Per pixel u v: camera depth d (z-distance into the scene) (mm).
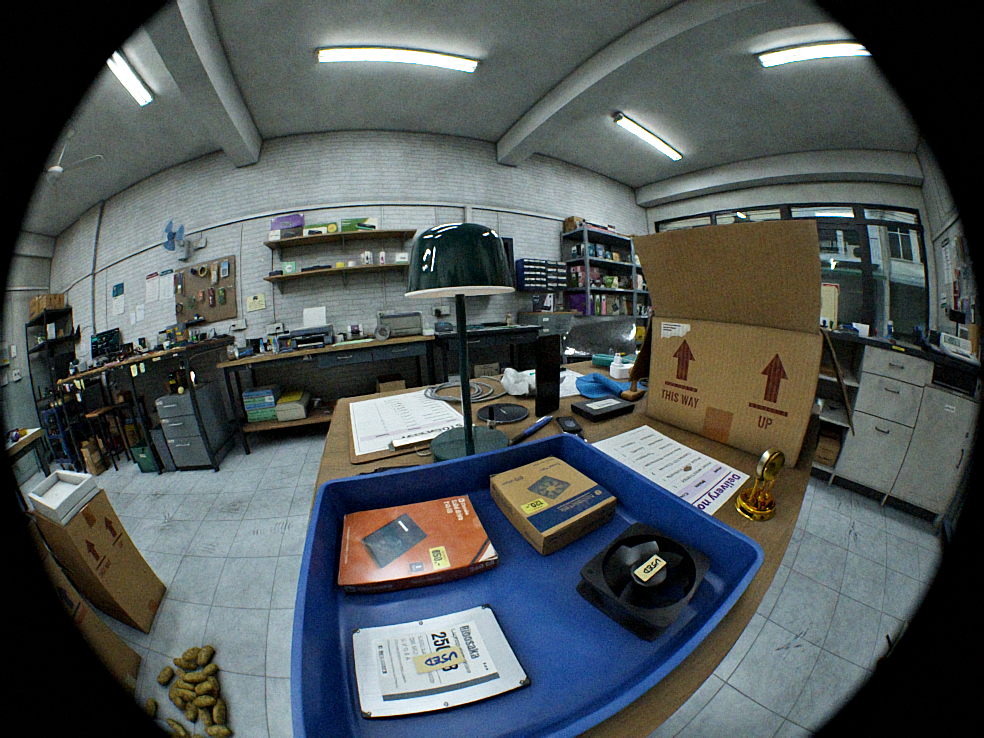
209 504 966
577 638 120
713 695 197
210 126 808
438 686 85
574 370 879
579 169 3138
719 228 249
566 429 435
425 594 164
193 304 1585
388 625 132
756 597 98
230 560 673
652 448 364
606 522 233
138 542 422
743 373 301
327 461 365
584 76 1267
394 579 162
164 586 330
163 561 445
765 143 1377
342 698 64
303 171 1863
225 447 1552
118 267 960
